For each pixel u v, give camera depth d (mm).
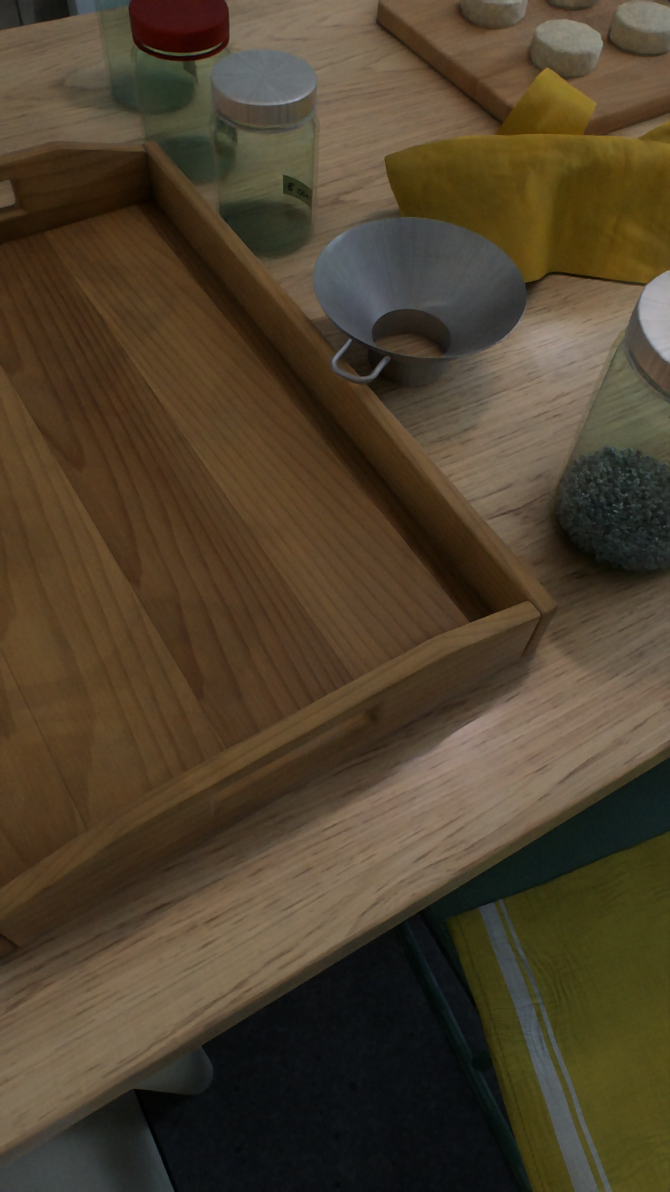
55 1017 340
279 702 409
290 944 360
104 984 347
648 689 435
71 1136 593
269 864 377
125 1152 762
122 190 595
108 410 502
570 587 465
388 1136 978
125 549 451
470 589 450
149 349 531
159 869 373
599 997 646
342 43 766
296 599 440
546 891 685
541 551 477
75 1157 577
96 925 359
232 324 548
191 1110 980
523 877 693
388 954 1082
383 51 763
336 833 386
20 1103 324
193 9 567
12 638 419
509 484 502
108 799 379
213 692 410
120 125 677
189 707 405
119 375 518
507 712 423
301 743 350
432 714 420
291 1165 958
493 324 514
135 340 535
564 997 644
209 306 556
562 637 448
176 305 554
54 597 432
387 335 564
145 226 596
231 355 533
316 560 454
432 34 748
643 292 382
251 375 525
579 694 431
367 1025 1038
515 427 527
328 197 642
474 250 536
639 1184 584
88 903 356
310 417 509
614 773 409
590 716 424
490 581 431
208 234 553
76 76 711
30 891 317
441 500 438
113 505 465
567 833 714
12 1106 323
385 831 388
